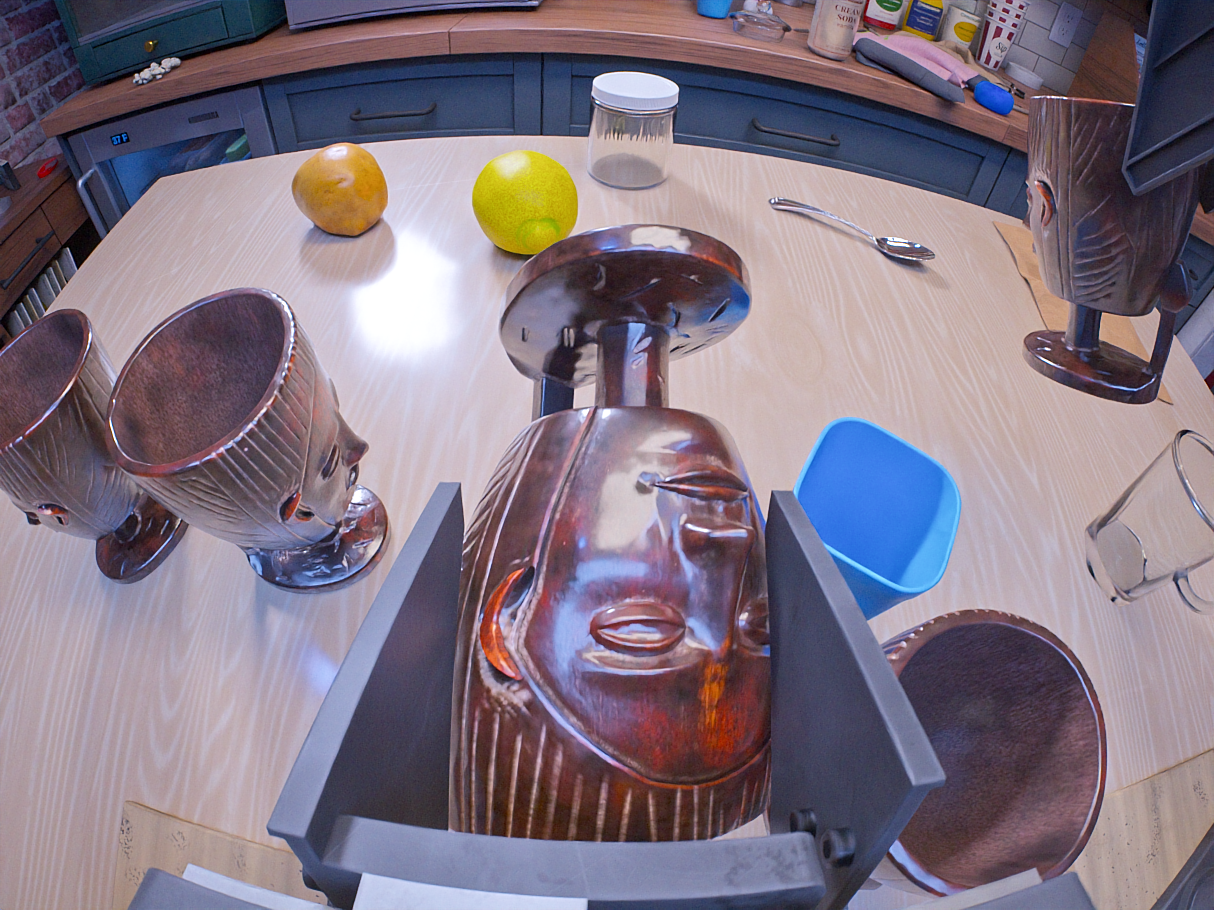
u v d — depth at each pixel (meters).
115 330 0.361
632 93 0.407
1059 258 0.191
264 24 0.673
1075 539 0.311
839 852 0.061
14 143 0.811
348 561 0.265
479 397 0.338
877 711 0.063
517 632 0.107
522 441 0.130
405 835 0.051
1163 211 0.140
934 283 0.449
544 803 0.098
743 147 0.800
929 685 0.183
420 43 0.640
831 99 0.710
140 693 0.220
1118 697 0.248
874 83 0.657
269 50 0.633
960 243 0.501
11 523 0.257
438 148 0.519
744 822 0.111
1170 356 0.461
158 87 0.616
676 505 0.113
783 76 0.672
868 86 0.663
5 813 0.163
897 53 0.646
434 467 0.310
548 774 0.098
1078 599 0.286
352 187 0.385
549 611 0.106
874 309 0.416
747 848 0.051
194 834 0.180
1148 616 0.279
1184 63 0.097
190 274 0.401
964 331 0.416
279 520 0.192
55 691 0.208
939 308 0.429
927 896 0.103
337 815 0.051
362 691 0.063
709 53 0.655
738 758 0.110
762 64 0.661
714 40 0.643
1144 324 0.487
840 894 0.062
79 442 0.175
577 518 0.111
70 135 0.661
